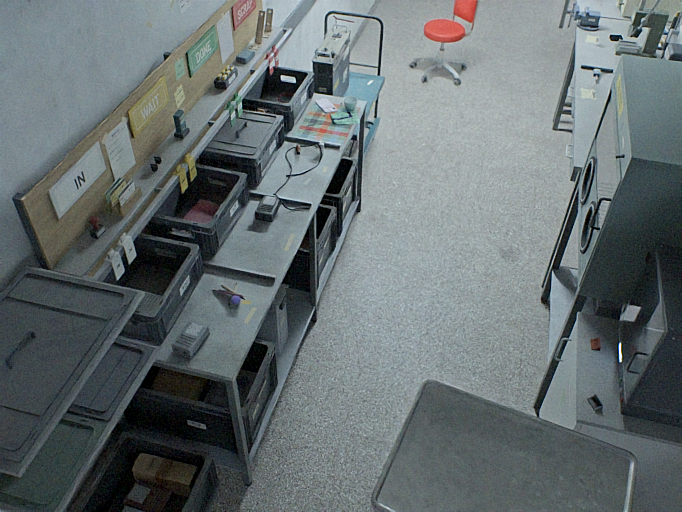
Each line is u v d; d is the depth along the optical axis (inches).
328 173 127.36
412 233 163.51
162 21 105.23
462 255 157.88
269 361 113.32
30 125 79.75
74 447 75.38
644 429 88.25
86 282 79.70
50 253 84.45
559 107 194.63
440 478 76.28
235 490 112.81
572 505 74.16
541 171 184.17
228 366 92.75
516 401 127.33
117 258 87.85
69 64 84.68
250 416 110.03
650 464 91.78
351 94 172.72
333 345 136.72
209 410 104.71
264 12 133.73
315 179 125.84
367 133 196.96
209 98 118.51
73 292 78.43
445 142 194.15
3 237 78.98
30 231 80.97
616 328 101.43
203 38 114.47
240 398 114.39
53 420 66.19
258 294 103.18
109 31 91.77
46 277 80.06
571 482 76.22
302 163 129.67
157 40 104.88
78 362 70.53
